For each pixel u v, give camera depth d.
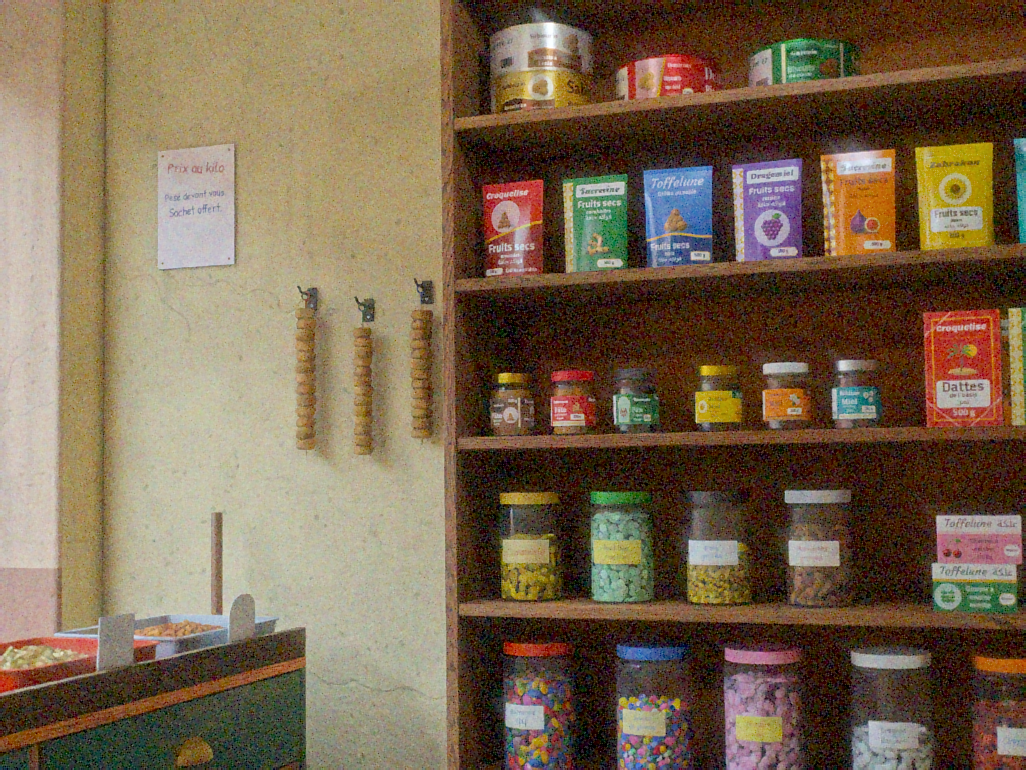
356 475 2.839
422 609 2.773
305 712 2.661
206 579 2.945
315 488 2.869
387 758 2.782
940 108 2.363
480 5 2.585
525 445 2.392
